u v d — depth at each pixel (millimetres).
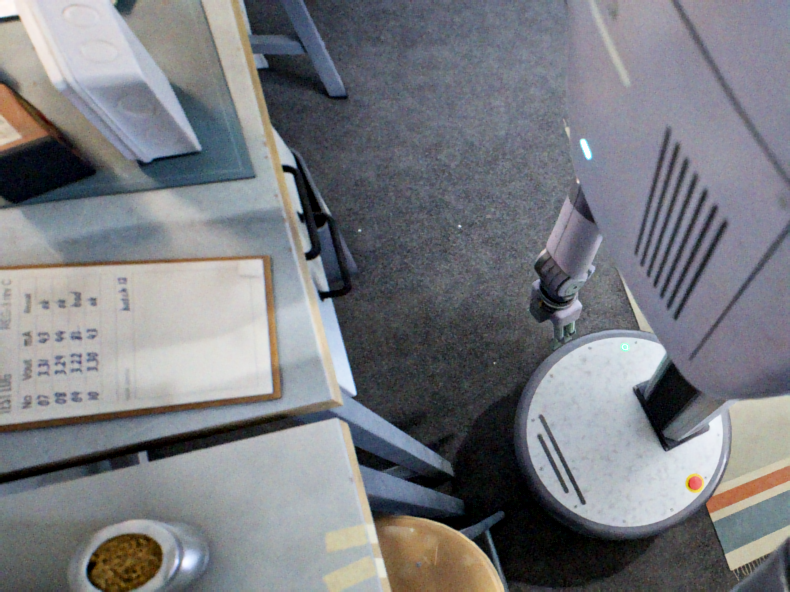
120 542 410
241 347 494
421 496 883
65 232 476
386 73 1508
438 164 1492
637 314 1570
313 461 494
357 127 1445
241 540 463
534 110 1629
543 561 1331
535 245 1525
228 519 464
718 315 270
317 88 1436
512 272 1485
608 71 250
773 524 1547
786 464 1607
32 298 454
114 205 493
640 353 1275
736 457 1561
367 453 1266
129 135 476
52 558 423
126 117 462
